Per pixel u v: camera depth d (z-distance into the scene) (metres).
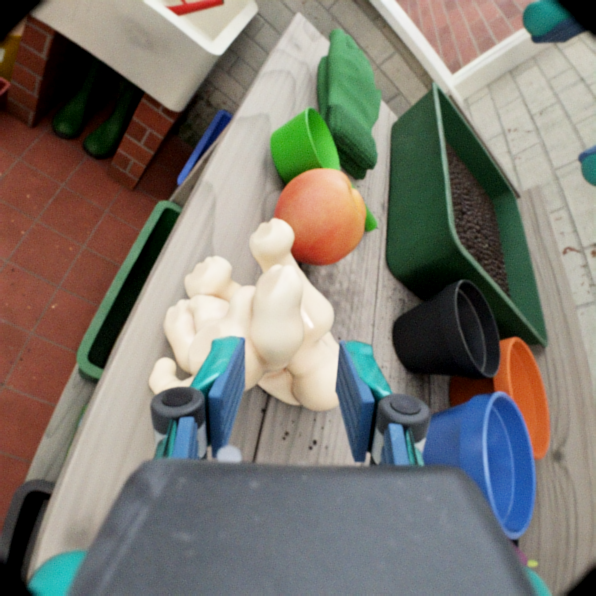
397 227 0.427
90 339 0.595
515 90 0.882
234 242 0.276
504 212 0.655
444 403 0.422
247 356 0.167
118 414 0.186
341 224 0.256
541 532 0.398
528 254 0.580
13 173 0.920
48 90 0.918
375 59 0.993
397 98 1.085
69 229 0.996
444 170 0.389
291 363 0.227
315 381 0.228
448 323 0.319
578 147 0.654
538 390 0.450
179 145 1.361
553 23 0.086
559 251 0.563
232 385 0.118
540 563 0.377
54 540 0.147
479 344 0.385
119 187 1.141
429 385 0.413
